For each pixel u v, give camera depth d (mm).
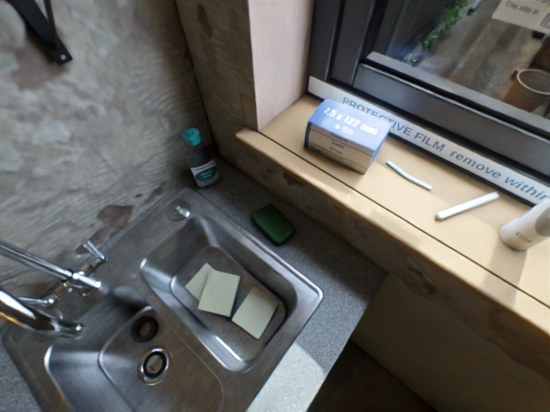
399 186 548
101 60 478
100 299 638
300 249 704
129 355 723
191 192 795
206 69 608
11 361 571
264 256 692
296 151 599
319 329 604
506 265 461
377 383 1299
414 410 1244
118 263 682
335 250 703
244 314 752
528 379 600
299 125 642
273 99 611
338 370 1327
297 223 745
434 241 484
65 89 458
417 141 586
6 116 416
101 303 646
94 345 700
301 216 756
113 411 606
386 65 548
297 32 546
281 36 513
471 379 787
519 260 465
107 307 669
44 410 524
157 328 756
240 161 813
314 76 648
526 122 459
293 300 679
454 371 827
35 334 589
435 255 470
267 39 487
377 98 600
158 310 622
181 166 791
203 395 677
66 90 460
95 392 613
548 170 472
